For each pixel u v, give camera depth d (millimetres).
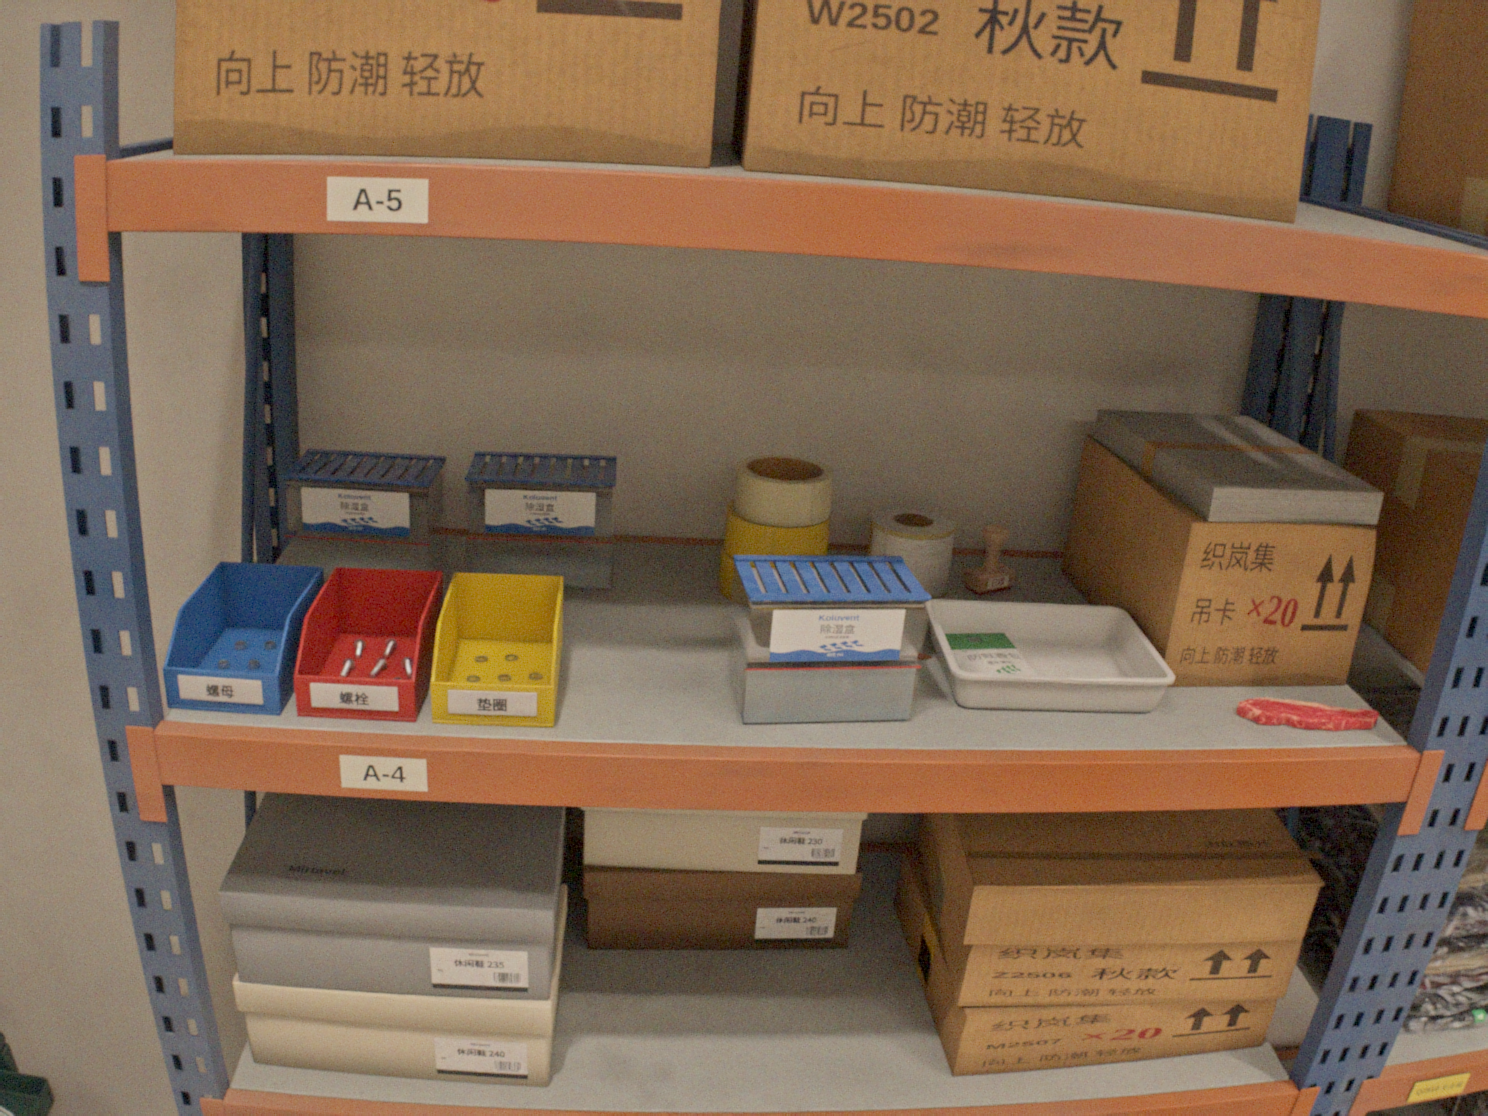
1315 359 1442
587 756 986
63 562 1436
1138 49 894
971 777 1019
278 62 851
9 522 1413
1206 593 1136
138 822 980
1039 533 1516
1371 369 1475
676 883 1353
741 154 982
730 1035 1264
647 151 907
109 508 887
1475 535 996
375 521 1226
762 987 1341
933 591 1323
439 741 985
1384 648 1292
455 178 829
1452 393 1494
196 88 848
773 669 1030
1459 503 1175
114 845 1576
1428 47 1234
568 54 876
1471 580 999
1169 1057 1249
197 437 1398
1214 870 1176
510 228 843
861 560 1097
